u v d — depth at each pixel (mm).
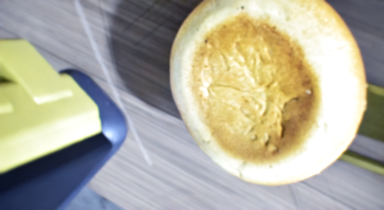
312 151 154
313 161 156
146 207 257
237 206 230
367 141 189
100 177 262
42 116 51
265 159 161
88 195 1382
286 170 160
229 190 228
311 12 146
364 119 183
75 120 55
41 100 52
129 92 229
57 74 58
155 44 212
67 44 233
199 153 227
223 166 174
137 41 215
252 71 159
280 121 157
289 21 147
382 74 176
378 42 172
